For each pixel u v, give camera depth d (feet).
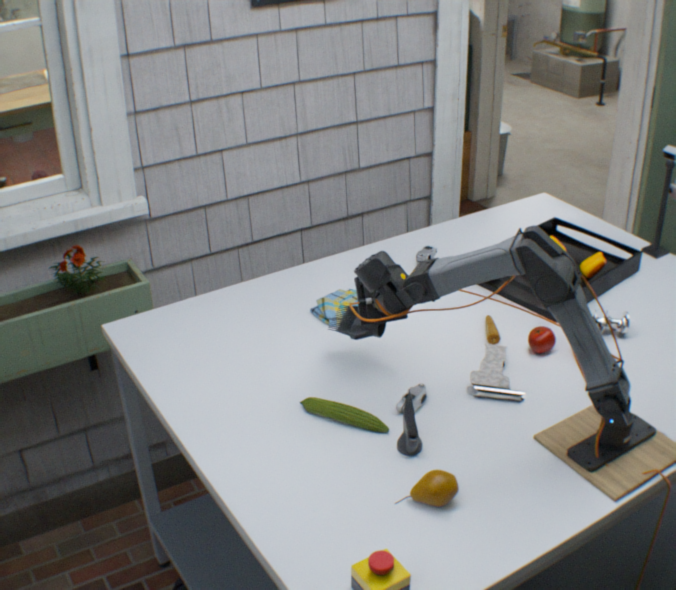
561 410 5.301
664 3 9.454
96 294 6.800
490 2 13.498
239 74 7.031
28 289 6.753
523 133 18.890
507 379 5.496
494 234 7.663
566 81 21.722
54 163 17.708
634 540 6.849
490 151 14.979
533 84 22.807
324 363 5.844
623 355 5.845
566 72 21.618
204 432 5.175
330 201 8.166
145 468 7.002
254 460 4.936
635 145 10.541
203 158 7.237
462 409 5.345
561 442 4.967
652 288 6.713
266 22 6.934
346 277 6.962
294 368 5.794
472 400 5.427
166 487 8.646
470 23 13.967
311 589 4.044
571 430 5.066
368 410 5.358
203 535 7.064
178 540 7.006
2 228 6.463
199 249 7.589
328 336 6.155
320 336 6.157
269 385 5.619
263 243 7.987
